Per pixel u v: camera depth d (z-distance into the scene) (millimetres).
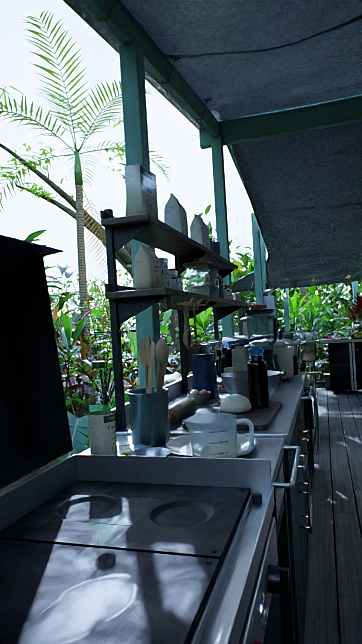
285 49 2504
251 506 933
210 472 979
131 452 1119
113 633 524
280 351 2433
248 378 1689
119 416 1529
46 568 678
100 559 694
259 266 5920
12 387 1073
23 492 885
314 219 5590
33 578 652
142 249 1517
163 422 1341
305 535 1959
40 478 939
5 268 1039
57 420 1087
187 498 917
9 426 1042
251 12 2041
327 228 5815
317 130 3984
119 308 1532
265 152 4311
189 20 2137
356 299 7464
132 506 893
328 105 3626
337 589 2114
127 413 1622
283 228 5883
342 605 1956
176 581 622
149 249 1570
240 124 3829
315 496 3163
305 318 9422
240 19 2109
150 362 1394
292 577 1394
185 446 1301
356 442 4436
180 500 910
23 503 884
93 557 702
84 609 571
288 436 1346
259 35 2241
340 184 4792
